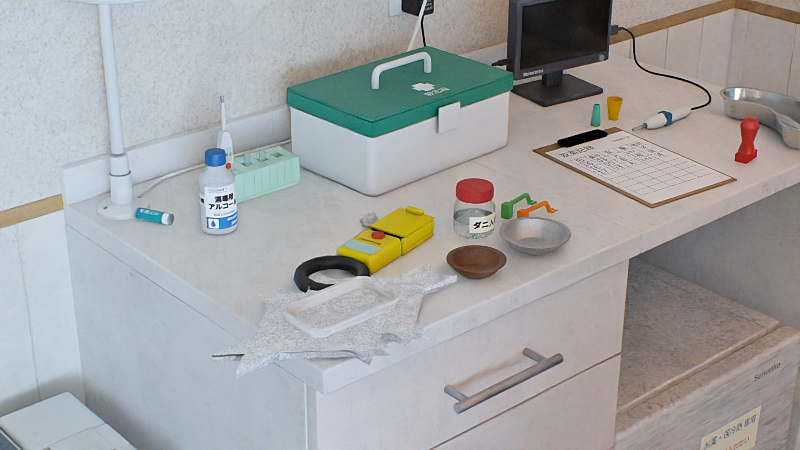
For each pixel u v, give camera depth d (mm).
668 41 2482
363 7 1963
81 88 1696
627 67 2229
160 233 1648
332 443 1424
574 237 1642
